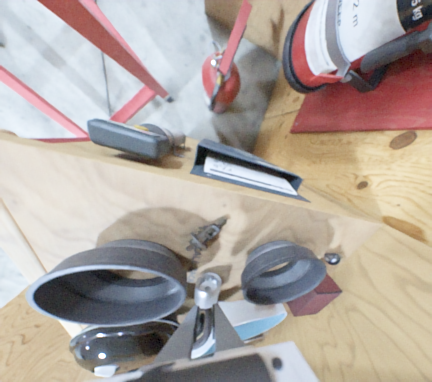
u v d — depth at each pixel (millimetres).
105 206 116
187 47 631
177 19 583
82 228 122
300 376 65
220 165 220
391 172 227
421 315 168
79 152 100
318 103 396
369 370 202
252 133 884
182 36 611
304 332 313
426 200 188
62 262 101
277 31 555
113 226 127
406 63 223
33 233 116
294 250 150
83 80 625
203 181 129
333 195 317
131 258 106
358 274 235
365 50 208
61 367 536
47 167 93
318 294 196
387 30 175
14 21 514
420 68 206
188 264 177
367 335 211
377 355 197
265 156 711
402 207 208
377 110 251
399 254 194
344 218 187
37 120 667
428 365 157
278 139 611
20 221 109
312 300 205
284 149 550
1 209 102
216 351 94
